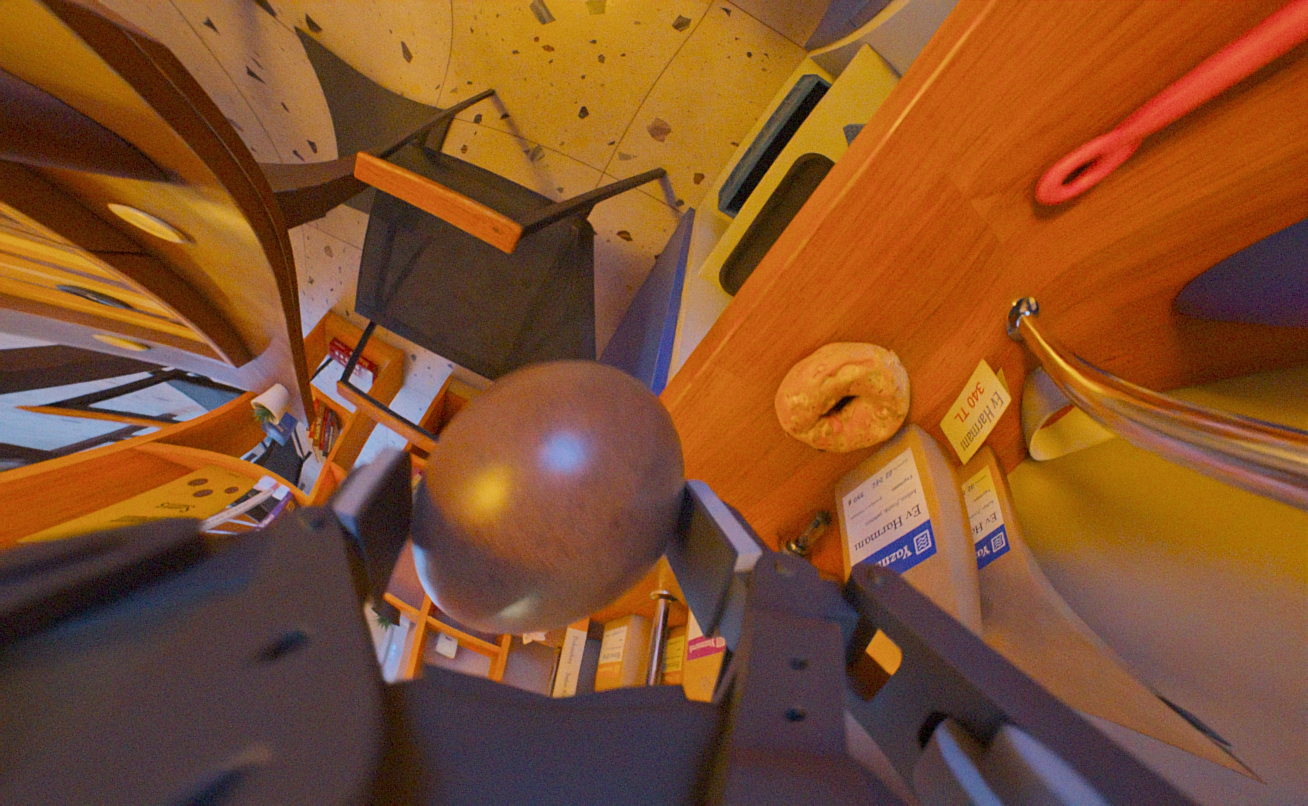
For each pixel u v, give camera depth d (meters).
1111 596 0.218
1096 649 0.176
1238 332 0.203
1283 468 0.115
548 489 0.072
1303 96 0.143
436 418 1.561
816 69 0.654
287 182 0.633
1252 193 0.160
